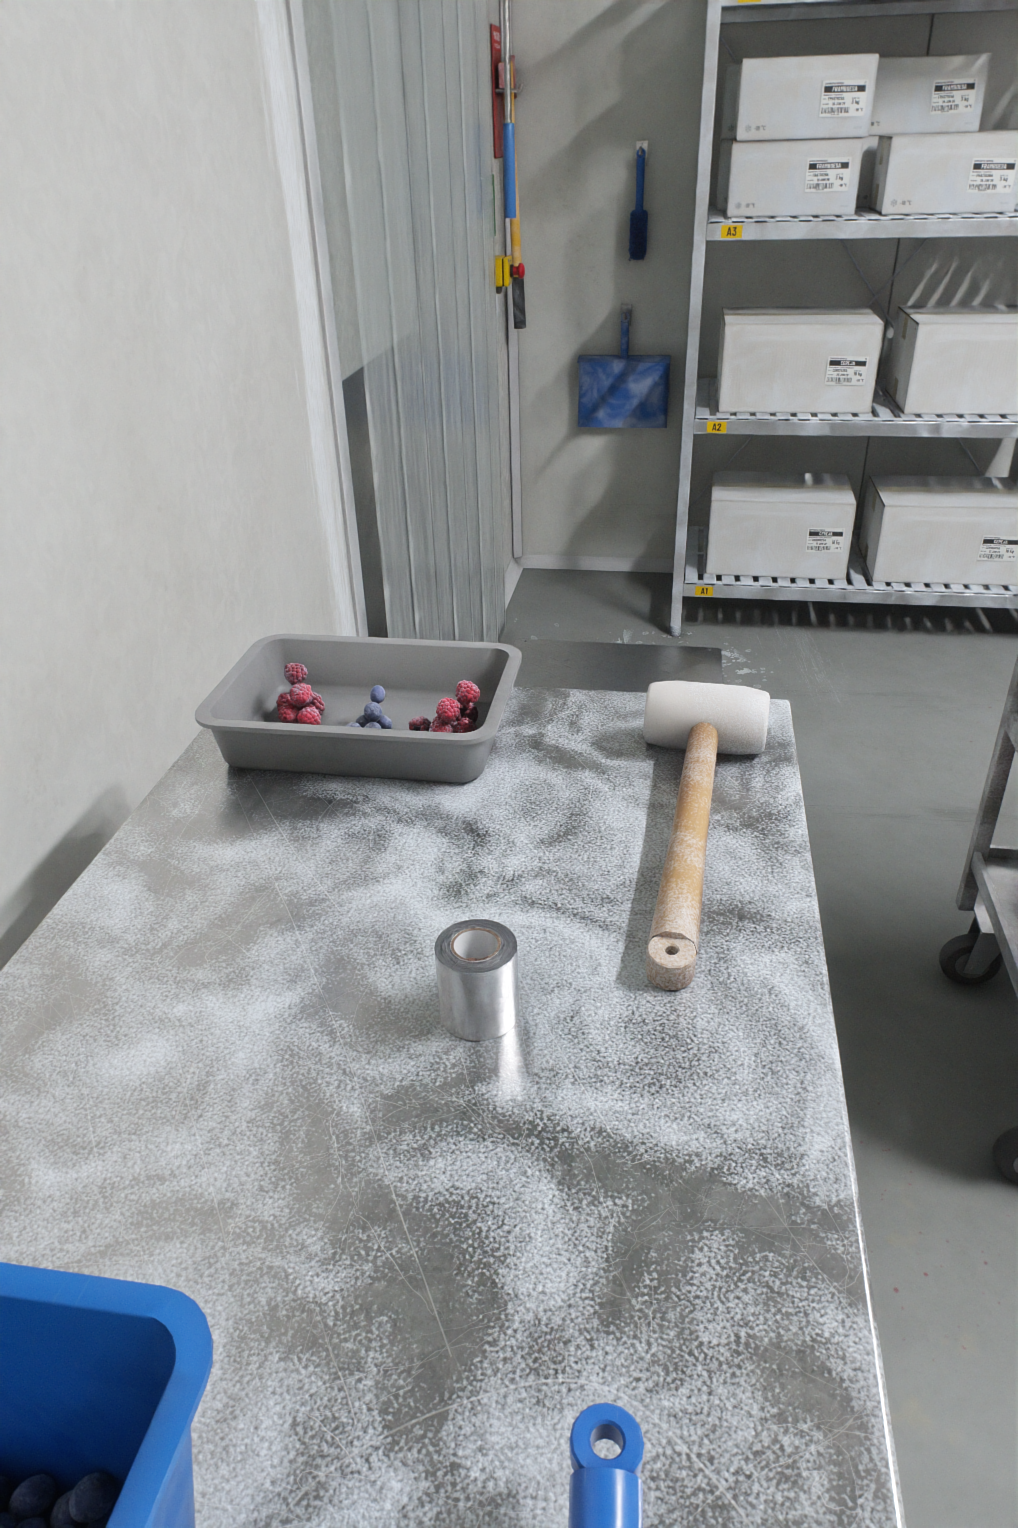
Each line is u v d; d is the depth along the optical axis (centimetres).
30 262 90.1
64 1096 55.5
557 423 334.8
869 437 322.0
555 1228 48.1
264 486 143.1
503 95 280.5
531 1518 38.1
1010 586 289.2
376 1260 46.9
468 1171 50.8
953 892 203.0
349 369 217.2
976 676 280.5
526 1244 47.4
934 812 226.4
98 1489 36.9
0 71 84.9
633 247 301.7
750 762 82.5
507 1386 42.1
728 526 294.6
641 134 290.4
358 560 184.5
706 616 319.2
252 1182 50.6
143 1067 57.1
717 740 80.5
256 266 136.1
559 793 79.4
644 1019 59.1
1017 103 273.4
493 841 74.2
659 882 69.7
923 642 299.4
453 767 79.4
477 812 77.4
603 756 83.8
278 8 138.1
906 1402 122.9
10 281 87.7
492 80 274.6
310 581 163.3
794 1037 57.7
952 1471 116.6
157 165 110.0
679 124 287.7
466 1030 57.7
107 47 99.6
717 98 283.3
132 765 112.5
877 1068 166.0
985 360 261.6
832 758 246.6
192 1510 35.8
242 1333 44.3
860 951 189.4
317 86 189.8
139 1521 28.6
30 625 93.2
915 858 212.6
